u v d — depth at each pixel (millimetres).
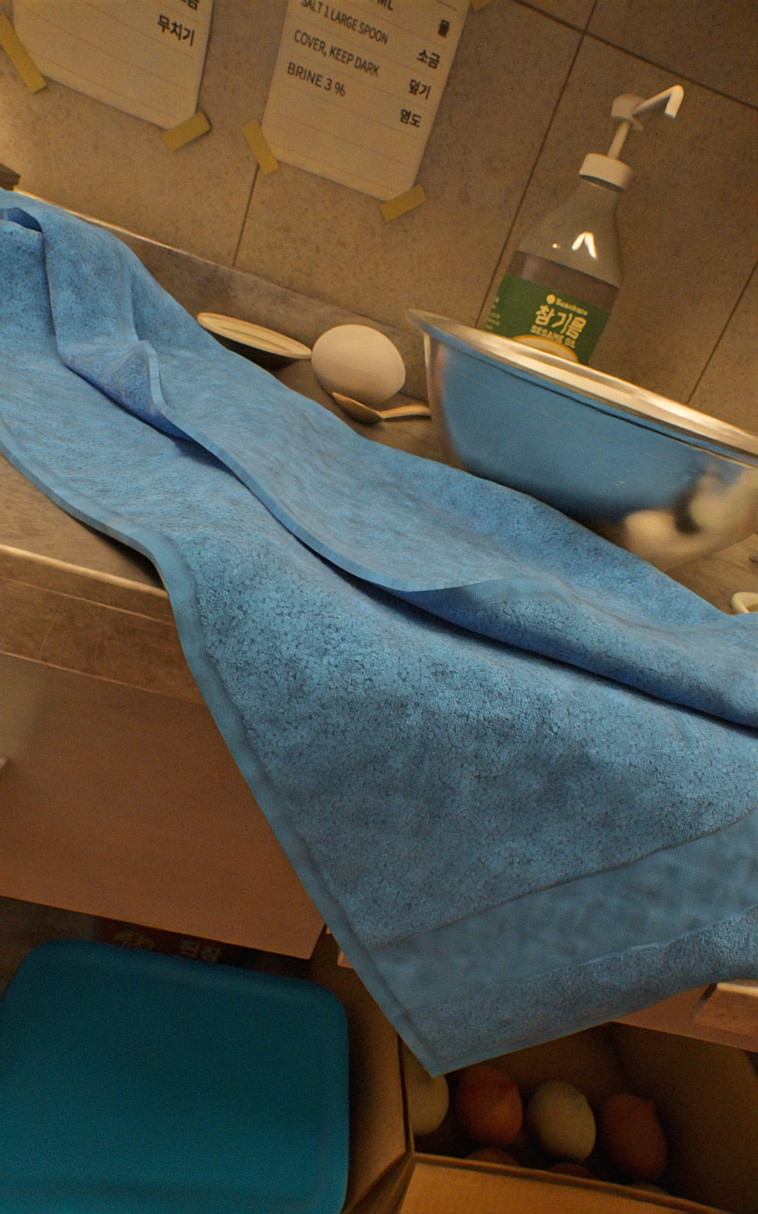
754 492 376
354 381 607
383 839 276
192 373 478
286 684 250
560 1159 794
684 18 685
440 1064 327
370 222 740
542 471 386
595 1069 932
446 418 427
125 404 385
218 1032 646
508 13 676
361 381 607
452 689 258
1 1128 542
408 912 292
